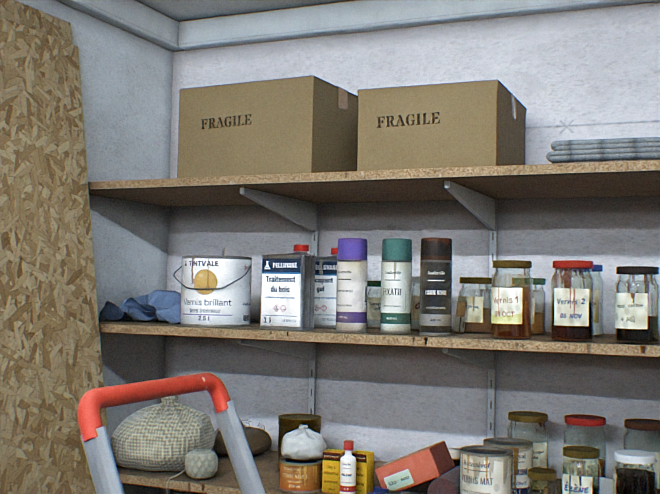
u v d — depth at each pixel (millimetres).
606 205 2075
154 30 2419
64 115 2054
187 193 2160
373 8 2289
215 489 1935
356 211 2325
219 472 2075
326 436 2326
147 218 2462
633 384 2031
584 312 1674
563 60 2132
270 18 2407
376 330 2013
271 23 2405
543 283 1933
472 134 1803
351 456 1836
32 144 1943
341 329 1880
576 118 2113
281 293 1962
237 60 2492
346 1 2325
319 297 2090
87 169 2232
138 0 2352
